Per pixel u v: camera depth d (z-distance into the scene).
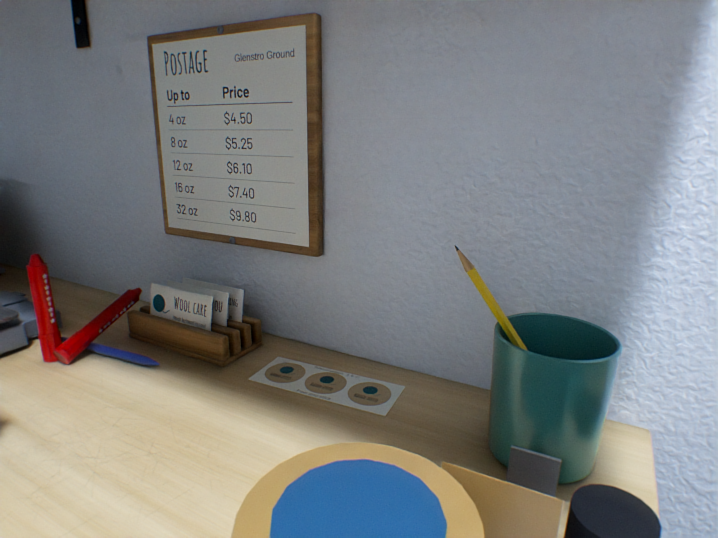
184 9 0.478
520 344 0.319
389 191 0.417
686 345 0.333
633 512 0.208
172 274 0.583
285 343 0.498
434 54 0.371
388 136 0.405
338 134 0.428
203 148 0.491
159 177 0.535
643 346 0.347
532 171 0.357
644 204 0.326
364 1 0.387
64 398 0.386
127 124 0.559
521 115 0.351
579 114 0.332
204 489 0.290
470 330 0.411
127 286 0.634
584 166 0.339
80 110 0.596
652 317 0.340
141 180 0.570
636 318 0.345
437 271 0.413
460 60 0.362
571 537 0.210
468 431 0.352
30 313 0.503
